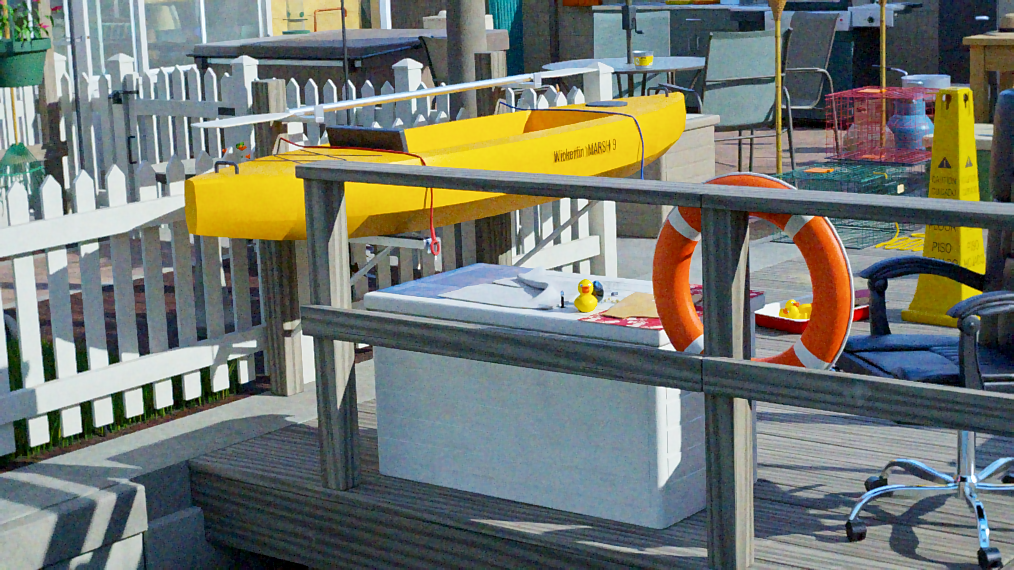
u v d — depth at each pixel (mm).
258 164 5997
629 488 5068
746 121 10707
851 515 4901
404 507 5343
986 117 10839
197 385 6472
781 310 7487
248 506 5754
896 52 14477
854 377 4333
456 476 5456
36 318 5897
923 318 7377
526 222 7888
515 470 5308
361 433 6120
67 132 10403
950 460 5562
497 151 6355
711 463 4666
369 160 6027
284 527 5670
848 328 4532
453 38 7976
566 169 6646
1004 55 10659
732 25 14662
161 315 6312
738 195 4453
